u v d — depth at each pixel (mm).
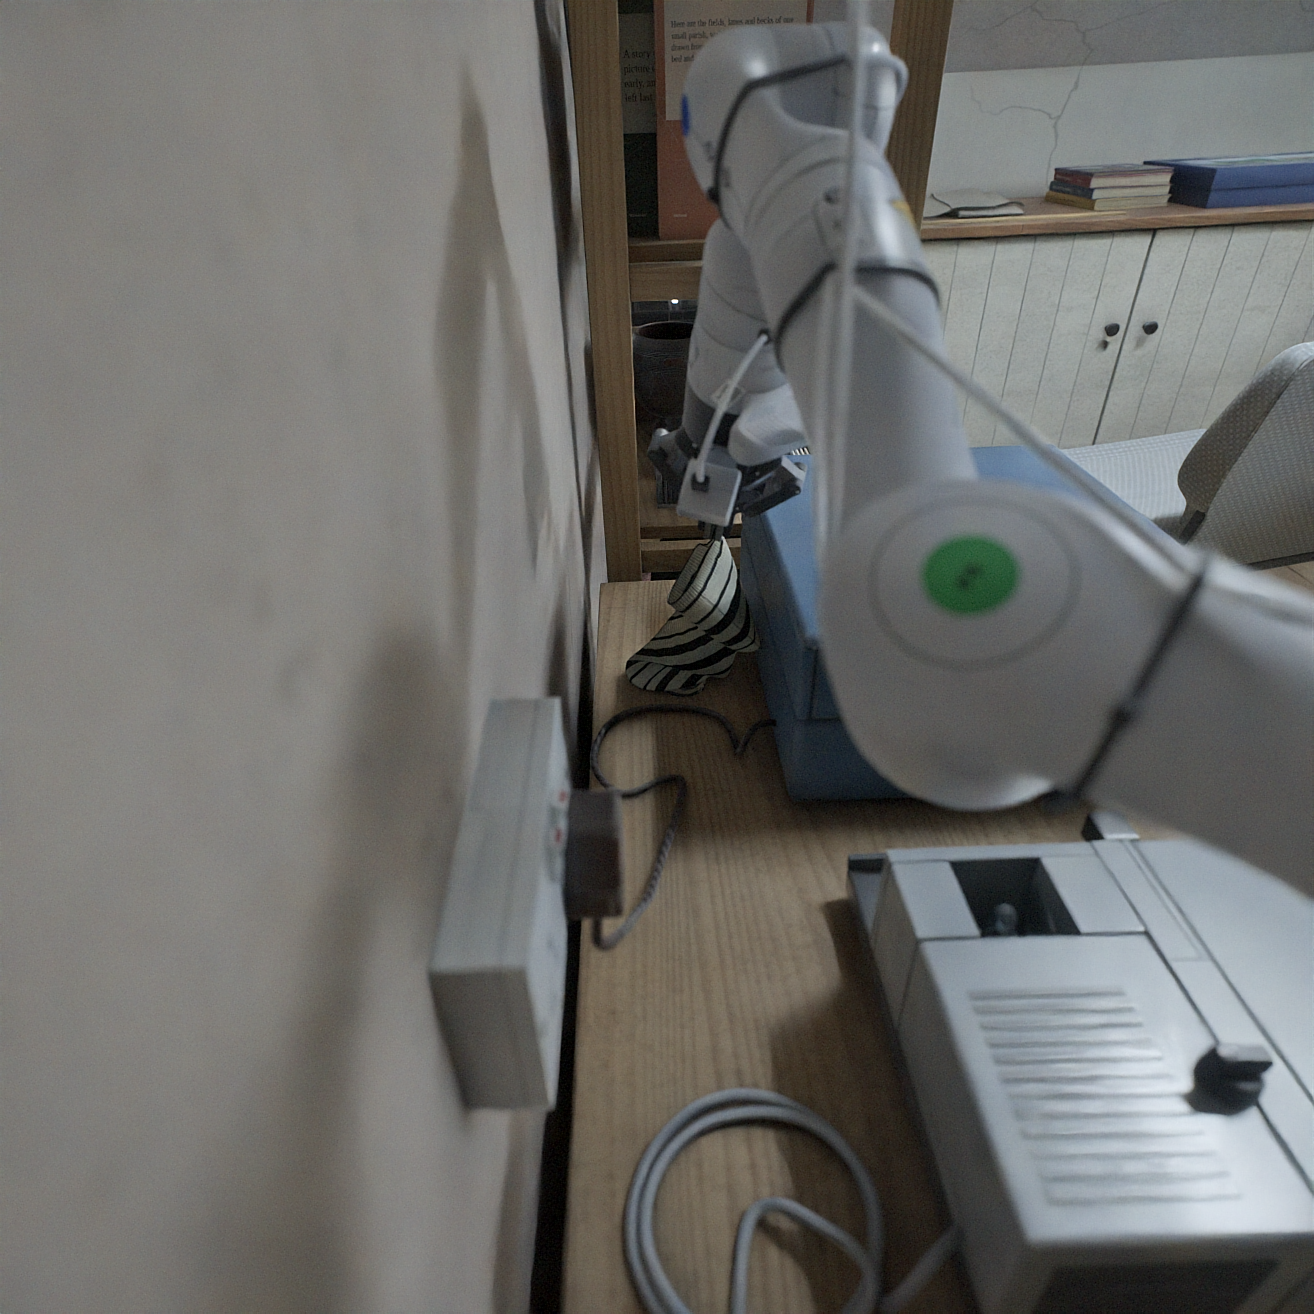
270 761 161
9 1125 95
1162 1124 352
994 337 2133
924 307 334
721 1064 498
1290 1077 369
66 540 107
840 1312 397
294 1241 165
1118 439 2296
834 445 271
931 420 332
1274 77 2290
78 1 116
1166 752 205
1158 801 207
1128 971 413
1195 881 458
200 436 141
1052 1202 330
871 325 328
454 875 298
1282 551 1776
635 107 841
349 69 226
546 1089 306
